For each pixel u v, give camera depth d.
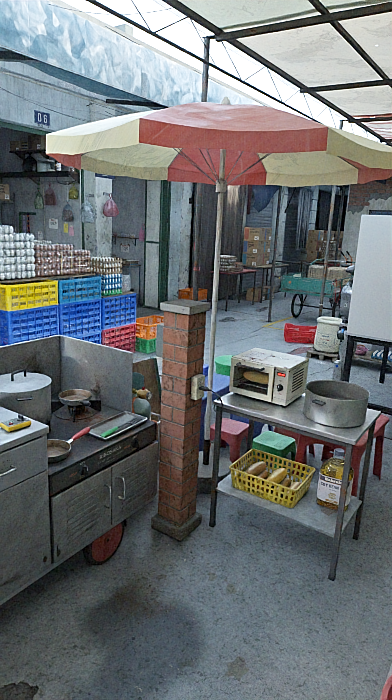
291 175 3.423
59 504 2.021
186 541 2.599
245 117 2.056
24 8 2.940
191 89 4.385
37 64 4.966
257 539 2.644
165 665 1.870
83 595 2.195
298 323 8.582
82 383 2.789
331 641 2.014
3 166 8.148
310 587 2.311
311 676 1.853
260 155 3.318
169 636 2.001
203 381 2.462
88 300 5.327
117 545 2.457
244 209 10.555
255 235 10.393
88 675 1.814
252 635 2.025
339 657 1.941
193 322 2.359
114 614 2.098
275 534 2.694
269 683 1.817
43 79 5.877
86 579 2.293
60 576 2.304
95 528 2.242
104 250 7.310
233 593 2.250
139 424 2.477
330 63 4.072
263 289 10.876
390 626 2.105
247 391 2.577
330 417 2.277
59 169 7.126
